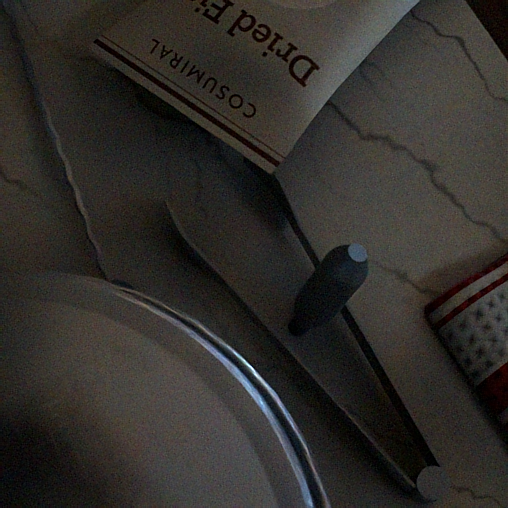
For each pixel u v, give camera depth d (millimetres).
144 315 218
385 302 386
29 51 430
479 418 368
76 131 414
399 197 404
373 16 404
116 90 422
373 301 386
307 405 370
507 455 363
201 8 400
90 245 395
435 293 388
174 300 386
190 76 398
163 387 208
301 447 221
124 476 194
